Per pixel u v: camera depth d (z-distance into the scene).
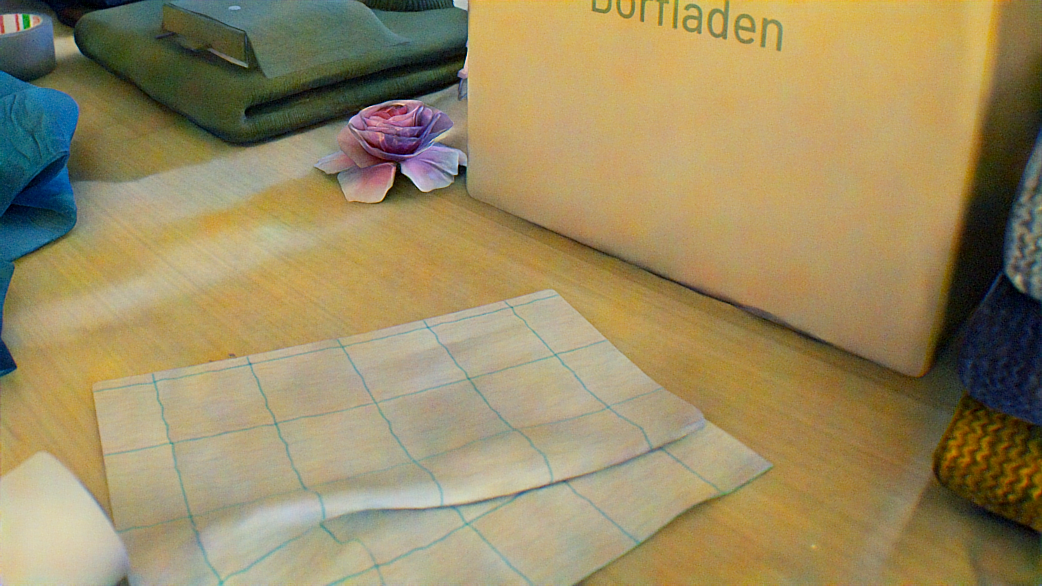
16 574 0.251
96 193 0.646
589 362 0.416
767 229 0.424
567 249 0.525
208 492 0.352
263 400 0.409
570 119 0.522
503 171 0.575
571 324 0.449
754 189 0.427
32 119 0.613
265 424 0.393
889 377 0.369
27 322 0.486
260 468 0.364
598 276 0.492
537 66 0.536
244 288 0.513
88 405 0.414
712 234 0.452
